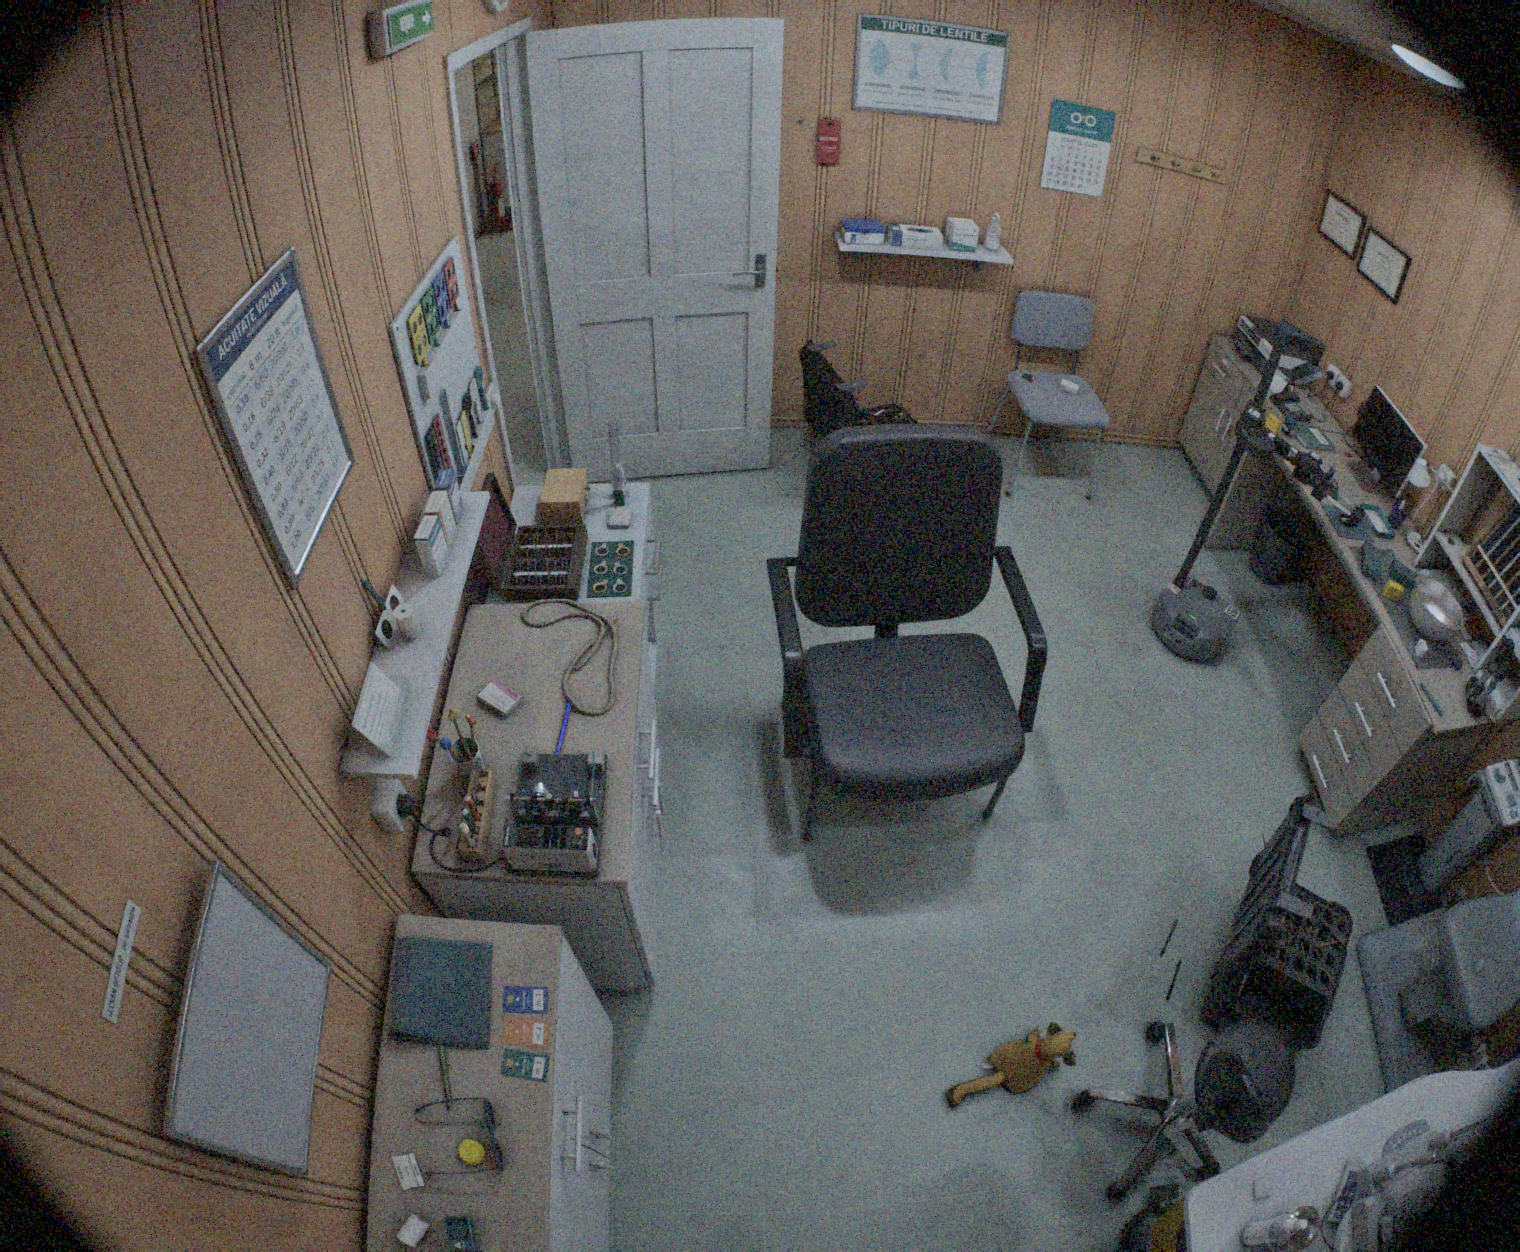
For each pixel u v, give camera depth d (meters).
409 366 1.594
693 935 2.341
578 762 1.765
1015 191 3.038
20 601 0.544
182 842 0.818
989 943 2.309
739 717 2.869
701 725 2.845
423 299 1.610
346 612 1.370
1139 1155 1.721
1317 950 1.991
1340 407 3.025
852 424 3.155
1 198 0.409
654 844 2.294
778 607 2.316
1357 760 2.290
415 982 1.358
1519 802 1.727
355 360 1.349
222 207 0.824
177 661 0.840
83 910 0.602
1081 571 3.373
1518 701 1.807
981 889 2.432
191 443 0.852
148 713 0.771
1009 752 2.219
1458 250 1.955
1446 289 2.100
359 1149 1.139
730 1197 1.805
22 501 0.539
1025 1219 1.712
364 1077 1.234
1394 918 2.185
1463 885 2.119
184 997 0.707
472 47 1.670
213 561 0.926
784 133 2.881
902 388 3.845
